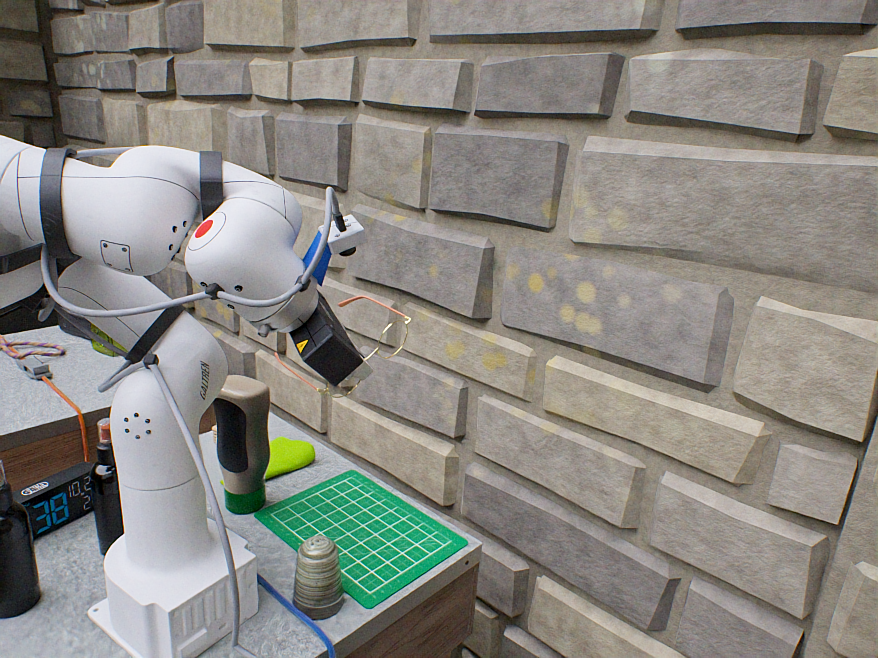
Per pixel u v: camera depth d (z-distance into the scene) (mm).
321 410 1465
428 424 1208
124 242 532
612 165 862
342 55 1204
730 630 865
